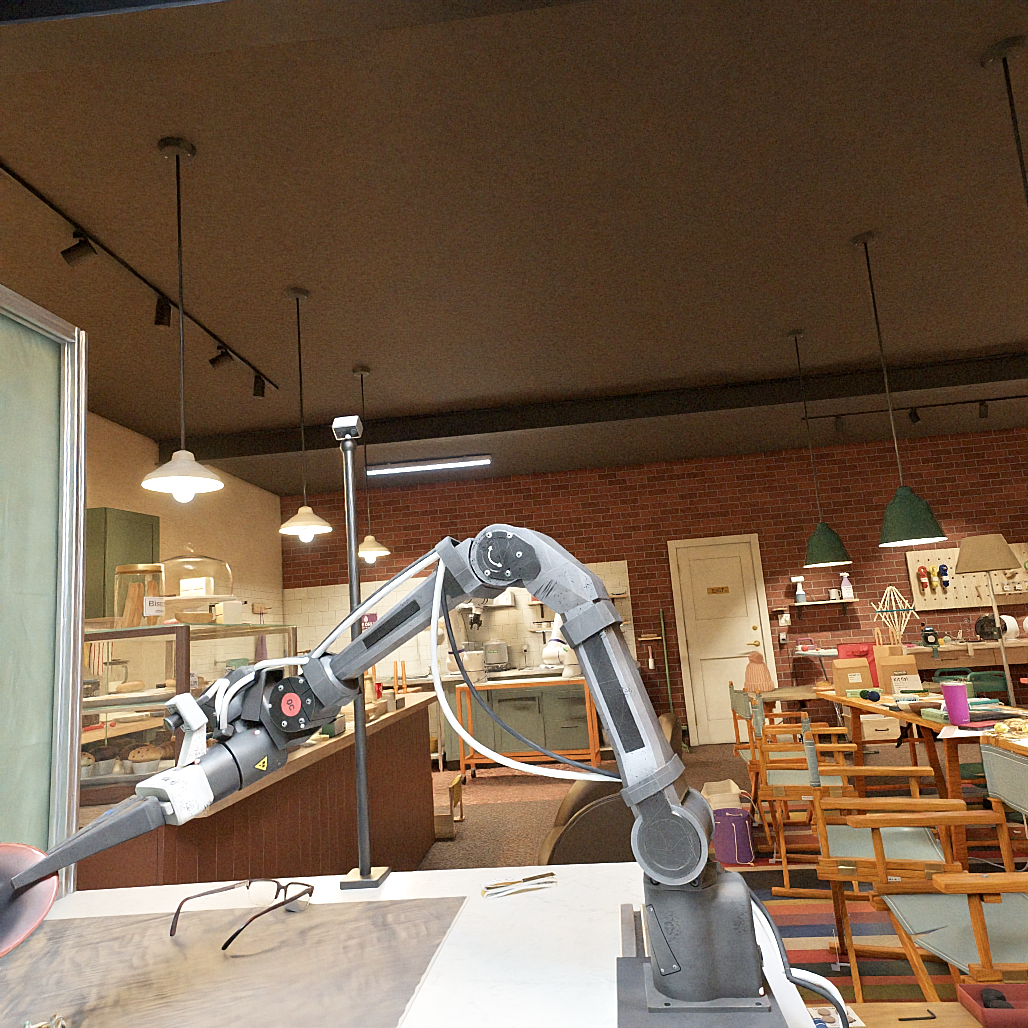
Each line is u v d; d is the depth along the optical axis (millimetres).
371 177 2849
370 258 3430
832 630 7710
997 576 7622
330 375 4840
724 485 8027
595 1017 693
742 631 7785
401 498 8311
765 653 7721
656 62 2393
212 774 743
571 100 2526
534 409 5803
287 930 967
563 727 7163
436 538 8208
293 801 2579
